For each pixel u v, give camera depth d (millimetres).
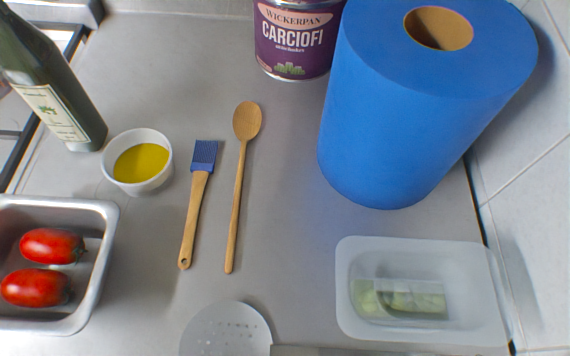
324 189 542
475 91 324
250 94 634
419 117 345
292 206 526
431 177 453
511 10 384
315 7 522
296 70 626
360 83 359
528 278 431
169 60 672
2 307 443
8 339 428
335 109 431
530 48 354
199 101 623
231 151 572
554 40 414
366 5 383
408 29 405
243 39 706
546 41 426
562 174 389
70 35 748
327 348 418
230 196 532
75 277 465
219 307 434
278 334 438
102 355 422
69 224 483
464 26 378
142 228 503
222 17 736
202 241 496
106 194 528
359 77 356
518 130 466
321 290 466
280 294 463
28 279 417
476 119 351
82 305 388
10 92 686
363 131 402
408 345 435
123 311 447
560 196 390
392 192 477
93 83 639
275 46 594
